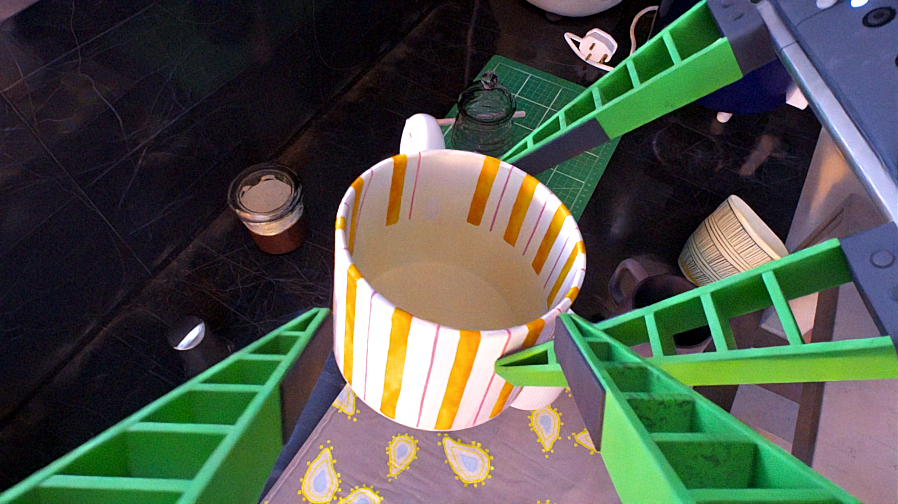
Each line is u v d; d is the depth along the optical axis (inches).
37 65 15.98
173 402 4.09
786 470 3.43
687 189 27.65
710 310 5.71
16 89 15.77
